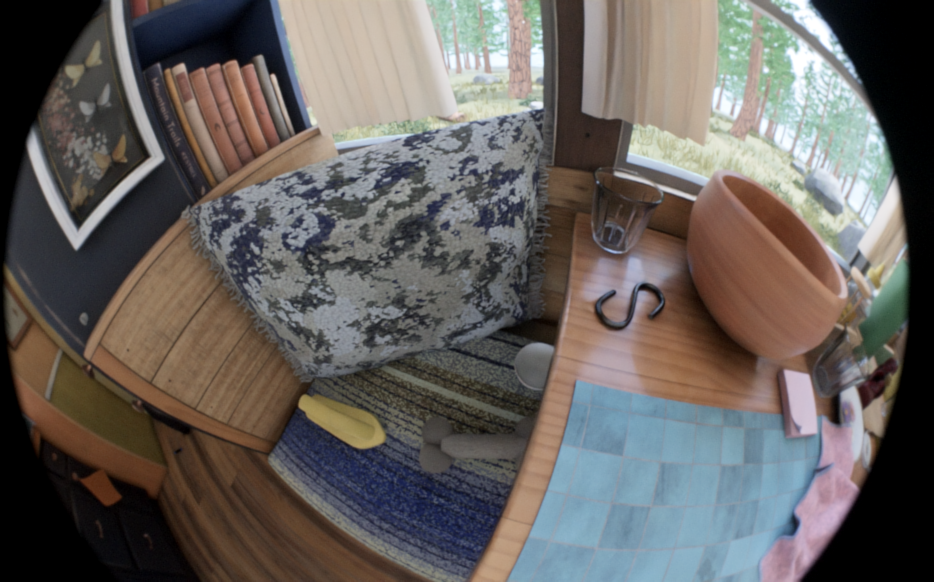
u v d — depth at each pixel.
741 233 0.107
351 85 0.270
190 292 0.221
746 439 0.093
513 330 0.497
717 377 0.142
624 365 0.175
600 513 0.105
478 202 0.260
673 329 0.186
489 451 0.301
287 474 0.318
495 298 0.397
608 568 0.073
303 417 0.394
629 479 0.115
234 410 0.299
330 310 0.298
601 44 0.139
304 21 0.190
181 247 0.199
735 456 0.089
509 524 0.113
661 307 0.198
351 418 0.311
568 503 0.115
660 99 0.154
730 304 0.127
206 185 0.243
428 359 0.452
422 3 0.170
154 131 0.124
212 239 0.213
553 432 0.153
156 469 0.460
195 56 0.174
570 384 0.174
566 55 0.184
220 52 0.220
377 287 0.297
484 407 0.381
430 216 0.254
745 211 0.102
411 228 0.256
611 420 0.148
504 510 0.123
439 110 0.274
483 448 0.304
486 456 0.302
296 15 0.174
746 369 0.134
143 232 0.156
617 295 0.223
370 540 0.249
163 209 0.179
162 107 0.122
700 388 0.142
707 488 0.085
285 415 0.412
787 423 0.072
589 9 0.121
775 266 0.080
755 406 0.107
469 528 0.254
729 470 0.085
